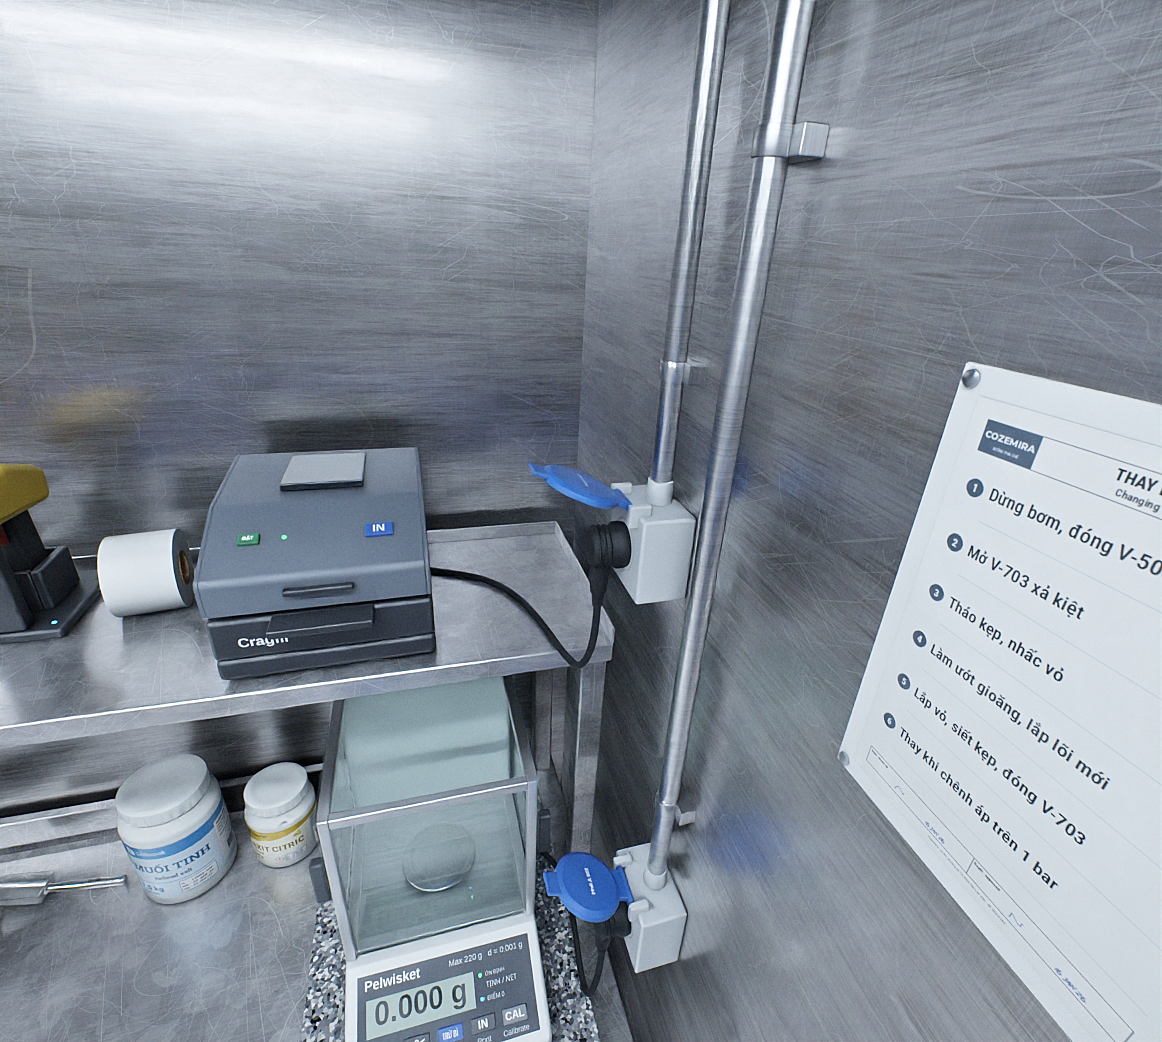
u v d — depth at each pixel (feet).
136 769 2.948
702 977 1.871
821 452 1.134
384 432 2.574
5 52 1.776
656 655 2.051
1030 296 0.733
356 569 1.790
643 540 1.645
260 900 2.725
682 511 1.703
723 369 1.275
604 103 2.147
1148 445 0.616
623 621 2.375
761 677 1.402
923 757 0.934
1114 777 0.671
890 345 0.952
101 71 1.851
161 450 2.360
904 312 0.920
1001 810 0.810
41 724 1.670
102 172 1.953
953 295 0.836
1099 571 0.670
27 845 2.862
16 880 2.694
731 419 1.299
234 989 2.404
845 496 1.078
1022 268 0.740
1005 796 0.803
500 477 2.818
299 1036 2.276
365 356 2.421
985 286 0.788
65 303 2.074
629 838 2.512
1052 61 0.689
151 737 2.895
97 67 1.844
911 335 0.910
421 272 2.345
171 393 2.284
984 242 0.785
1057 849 0.740
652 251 1.831
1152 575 0.621
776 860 1.397
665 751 1.770
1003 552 0.780
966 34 0.788
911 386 0.918
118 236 2.036
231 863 2.849
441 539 2.760
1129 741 0.654
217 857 2.741
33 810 2.887
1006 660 0.787
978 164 0.785
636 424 2.073
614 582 2.451
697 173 1.367
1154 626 0.623
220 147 2.010
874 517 1.013
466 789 1.914
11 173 1.893
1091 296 0.667
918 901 0.981
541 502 2.937
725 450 1.330
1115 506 0.650
